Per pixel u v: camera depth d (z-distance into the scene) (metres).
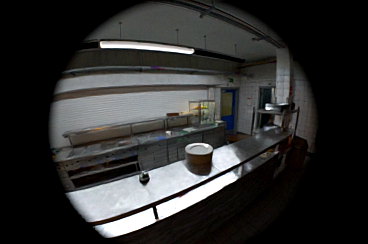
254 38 2.221
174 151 3.078
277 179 2.404
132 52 2.736
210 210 1.238
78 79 2.148
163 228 0.961
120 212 0.601
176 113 3.554
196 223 1.176
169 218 0.960
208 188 1.248
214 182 1.332
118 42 1.536
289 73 2.181
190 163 1.073
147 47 1.771
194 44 2.657
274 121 2.692
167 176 0.912
